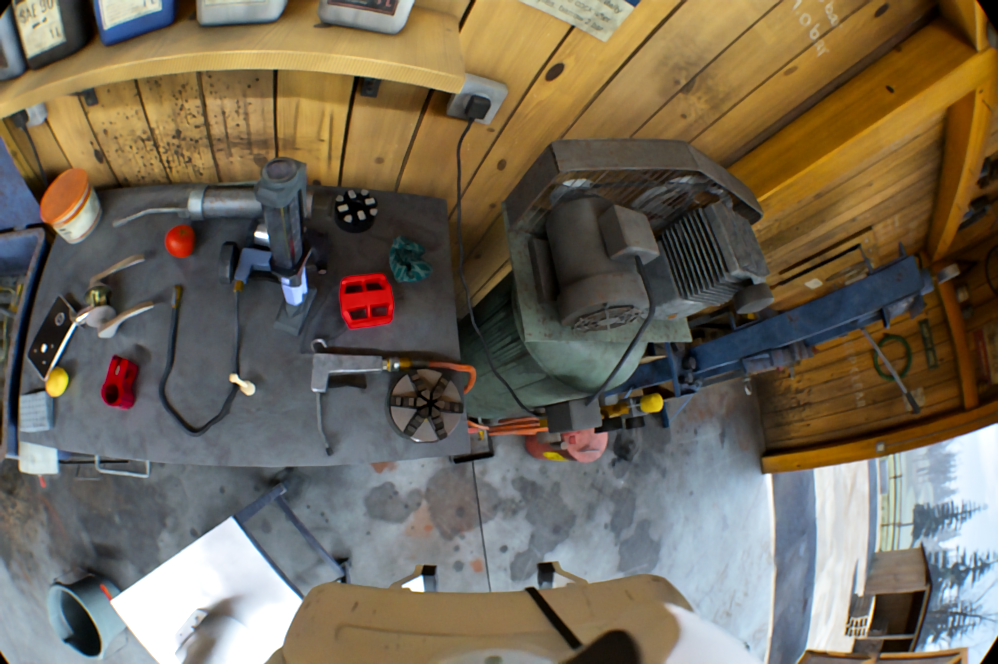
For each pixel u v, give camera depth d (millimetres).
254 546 498
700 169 493
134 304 409
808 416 2311
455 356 665
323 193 646
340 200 616
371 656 95
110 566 597
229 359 480
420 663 95
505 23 391
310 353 549
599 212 542
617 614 124
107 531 654
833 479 3773
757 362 1061
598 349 698
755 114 543
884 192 722
